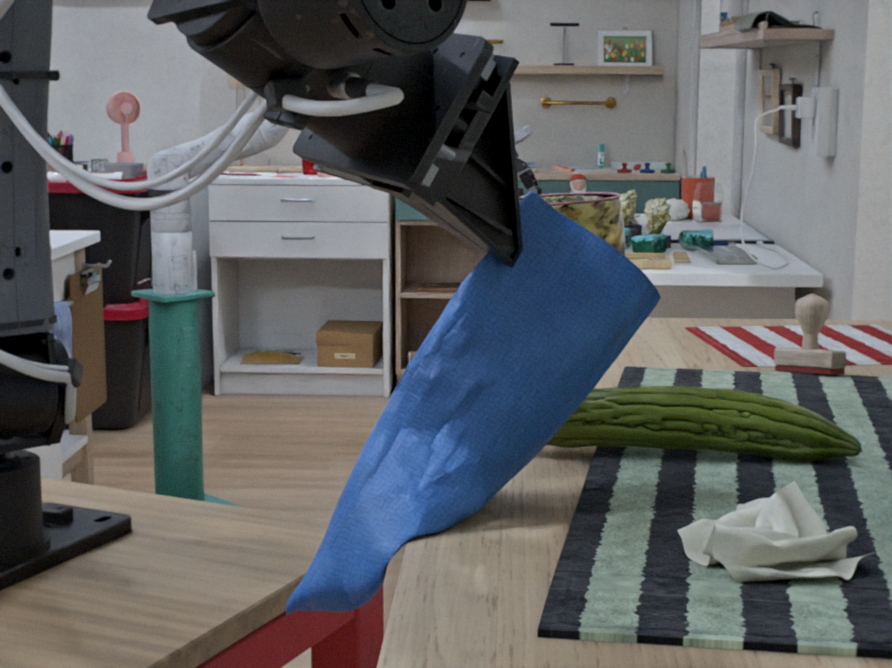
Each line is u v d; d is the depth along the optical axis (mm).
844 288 2433
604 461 811
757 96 3342
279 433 4408
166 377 3348
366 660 952
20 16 782
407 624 578
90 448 3192
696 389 815
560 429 824
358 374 4920
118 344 4340
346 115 622
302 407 4754
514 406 710
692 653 551
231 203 4784
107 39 5094
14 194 805
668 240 2871
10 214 806
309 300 5208
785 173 2981
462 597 609
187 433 3381
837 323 1292
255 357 5001
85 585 848
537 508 735
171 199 687
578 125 5085
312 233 4792
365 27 525
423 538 686
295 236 4796
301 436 4373
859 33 2348
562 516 721
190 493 3409
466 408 706
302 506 3664
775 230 3089
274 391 4942
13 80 810
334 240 4793
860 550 661
